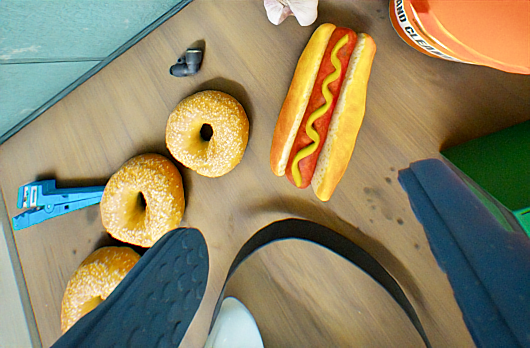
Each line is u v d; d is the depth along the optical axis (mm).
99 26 209
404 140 183
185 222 207
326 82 160
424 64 192
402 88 191
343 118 154
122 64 260
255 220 194
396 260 167
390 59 198
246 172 204
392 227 172
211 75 233
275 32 227
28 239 238
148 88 246
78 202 219
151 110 239
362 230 176
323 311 170
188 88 235
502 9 120
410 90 190
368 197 180
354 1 217
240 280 187
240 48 232
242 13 240
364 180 183
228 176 207
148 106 241
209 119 195
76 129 255
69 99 266
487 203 135
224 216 200
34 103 253
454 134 176
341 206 182
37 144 262
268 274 183
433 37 138
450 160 161
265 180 199
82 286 186
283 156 159
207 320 186
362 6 214
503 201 116
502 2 121
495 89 177
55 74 231
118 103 250
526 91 172
